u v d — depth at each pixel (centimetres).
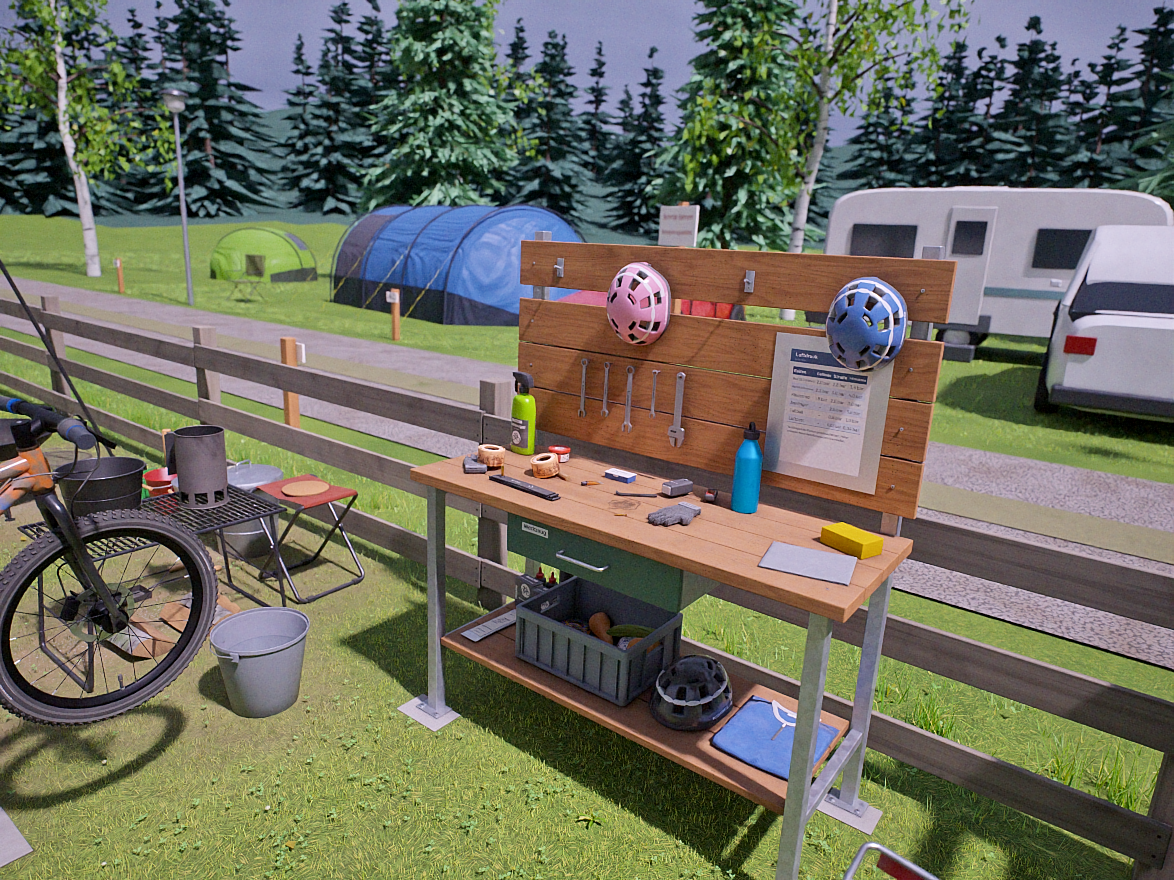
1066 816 187.8
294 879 176.0
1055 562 179.7
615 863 185.1
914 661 204.2
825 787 180.5
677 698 196.5
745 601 232.9
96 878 173.7
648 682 212.5
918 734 207.0
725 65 2216.3
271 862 180.4
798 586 156.6
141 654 258.6
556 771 215.8
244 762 213.7
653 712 199.5
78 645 268.3
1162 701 171.9
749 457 194.9
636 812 202.2
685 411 215.8
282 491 310.8
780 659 281.6
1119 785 210.3
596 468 232.3
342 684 252.9
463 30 1948.1
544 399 247.4
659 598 177.1
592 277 227.5
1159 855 177.0
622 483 218.9
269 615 249.3
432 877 178.5
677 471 239.9
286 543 364.4
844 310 172.2
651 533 181.7
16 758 210.9
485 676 261.7
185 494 291.8
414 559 330.1
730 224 2337.9
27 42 1951.0
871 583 160.5
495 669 221.5
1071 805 186.6
